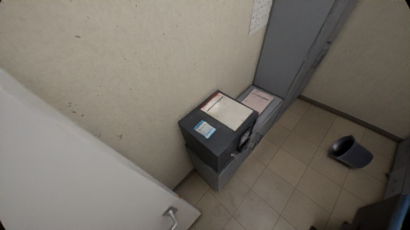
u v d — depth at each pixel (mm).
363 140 1832
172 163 1241
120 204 349
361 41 1486
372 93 1676
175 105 862
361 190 1507
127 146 762
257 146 1883
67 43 405
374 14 1314
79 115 521
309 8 922
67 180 216
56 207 229
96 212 304
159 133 894
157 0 506
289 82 1307
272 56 1270
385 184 1518
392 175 1455
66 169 206
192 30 672
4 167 154
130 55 535
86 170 229
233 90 1353
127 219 417
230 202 1526
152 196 449
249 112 954
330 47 1688
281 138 1929
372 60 1513
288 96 1460
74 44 416
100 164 241
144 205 445
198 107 1027
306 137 1912
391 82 1507
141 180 355
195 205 1534
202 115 979
